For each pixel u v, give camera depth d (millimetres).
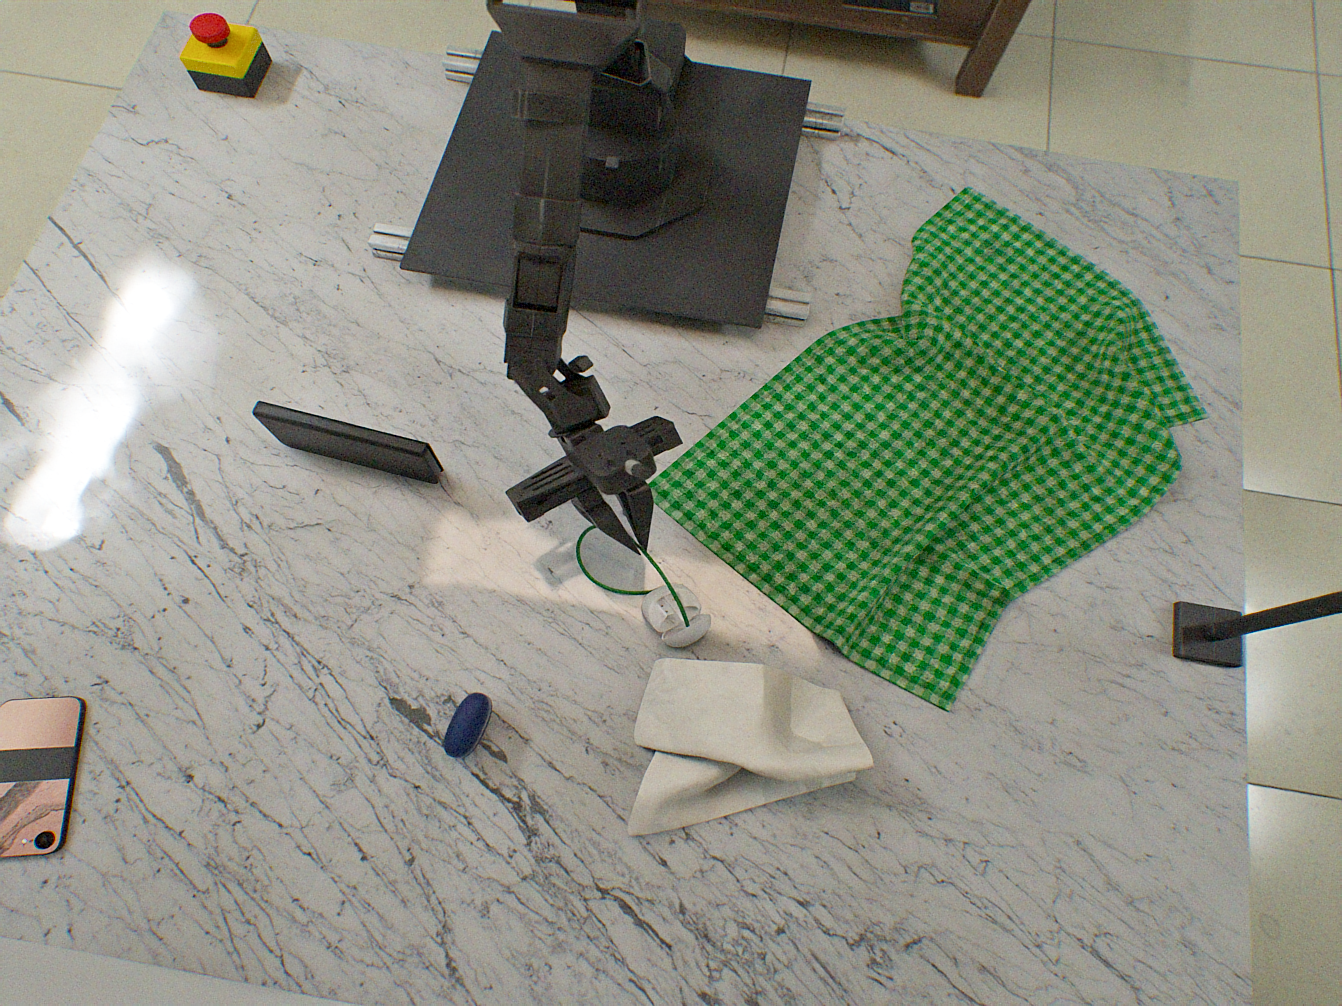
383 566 881
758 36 2102
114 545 882
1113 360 945
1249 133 2037
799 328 989
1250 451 1753
